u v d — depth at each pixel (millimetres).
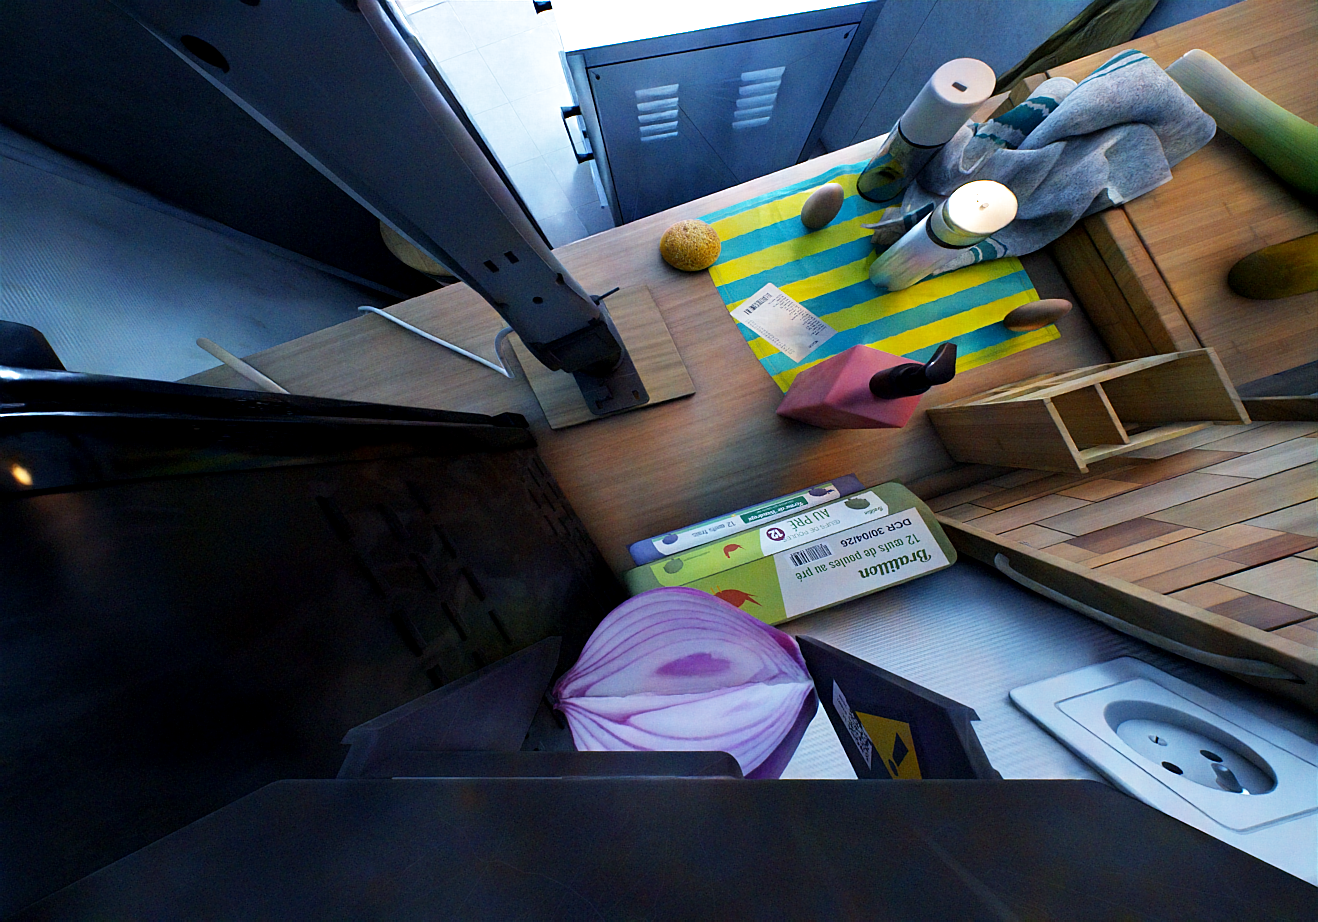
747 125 704
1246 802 115
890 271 347
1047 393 275
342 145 95
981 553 258
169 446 95
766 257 378
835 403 256
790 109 686
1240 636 137
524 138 1270
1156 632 167
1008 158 305
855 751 73
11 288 393
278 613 98
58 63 423
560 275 180
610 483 389
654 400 372
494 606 175
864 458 385
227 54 74
